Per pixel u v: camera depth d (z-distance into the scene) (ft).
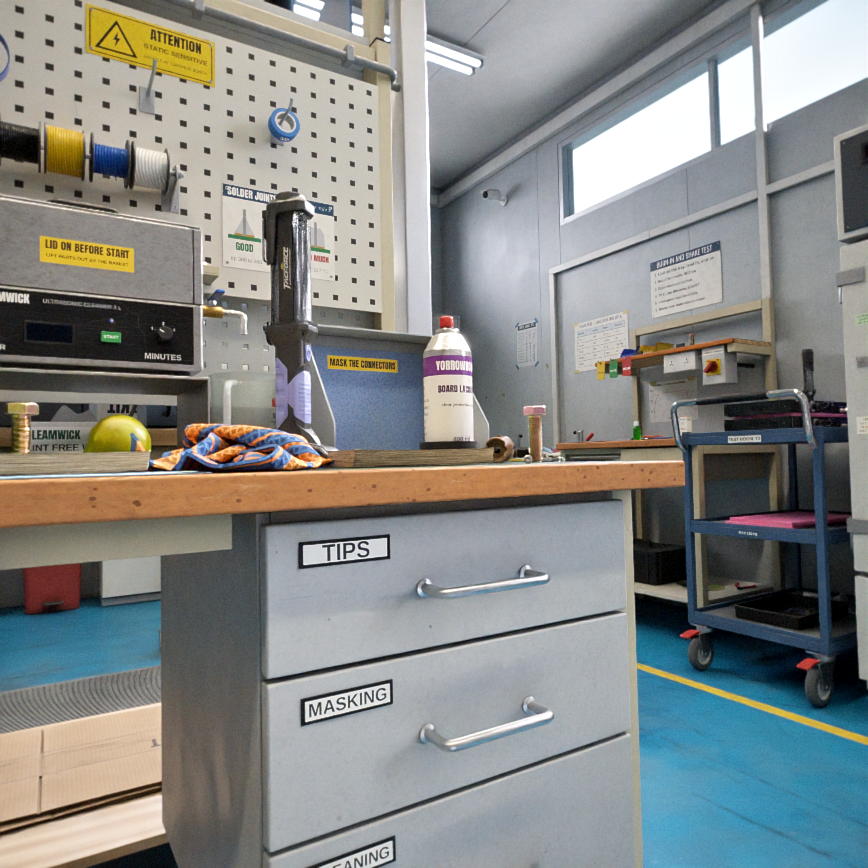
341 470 1.733
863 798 4.818
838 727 6.062
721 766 5.355
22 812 3.724
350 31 4.571
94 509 1.409
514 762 2.115
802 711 6.452
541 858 2.157
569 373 13.278
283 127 3.932
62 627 10.438
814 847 4.235
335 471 1.712
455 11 10.556
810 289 9.159
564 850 2.210
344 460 2.267
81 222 2.569
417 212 4.463
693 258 10.769
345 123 4.157
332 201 4.086
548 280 13.826
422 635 1.955
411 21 4.504
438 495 1.872
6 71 3.047
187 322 2.761
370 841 1.838
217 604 2.133
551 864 2.178
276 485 1.623
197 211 3.650
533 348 14.231
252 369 3.955
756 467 9.288
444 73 12.250
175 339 2.732
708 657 7.774
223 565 2.067
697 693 6.994
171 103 3.601
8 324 2.424
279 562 1.735
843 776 5.149
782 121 9.520
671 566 9.824
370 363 3.623
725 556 10.275
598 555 2.353
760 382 9.624
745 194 9.900
